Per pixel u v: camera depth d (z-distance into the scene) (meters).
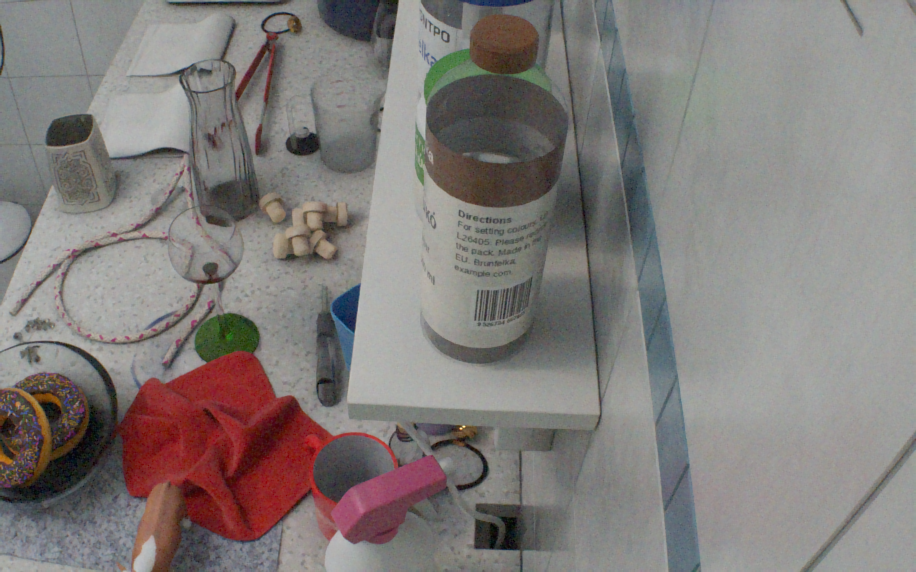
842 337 0.197
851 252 0.195
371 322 0.537
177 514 0.809
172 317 1.028
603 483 0.481
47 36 1.753
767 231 0.253
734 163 0.286
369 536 0.671
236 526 0.854
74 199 1.126
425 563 0.721
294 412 0.952
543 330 0.538
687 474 0.321
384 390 0.506
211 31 1.380
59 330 1.018
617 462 0.448
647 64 0.422
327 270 1.095
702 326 0.316
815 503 0.204
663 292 0.377
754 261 0.264
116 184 1.182
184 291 1.065
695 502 0.307
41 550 0.833
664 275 0.376
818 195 0.215
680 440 0.334
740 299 0.275
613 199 0.500
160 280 1.075
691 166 0.340
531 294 0.487
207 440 0.928
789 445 0.225
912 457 0.158
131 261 1.093
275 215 1.126
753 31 0.267
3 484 0.842
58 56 1.793
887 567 0.162
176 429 0.925
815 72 0.217
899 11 0.168
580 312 0.548
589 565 0.501
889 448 0.169
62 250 1.101
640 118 0.436
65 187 1.110
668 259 0.371
